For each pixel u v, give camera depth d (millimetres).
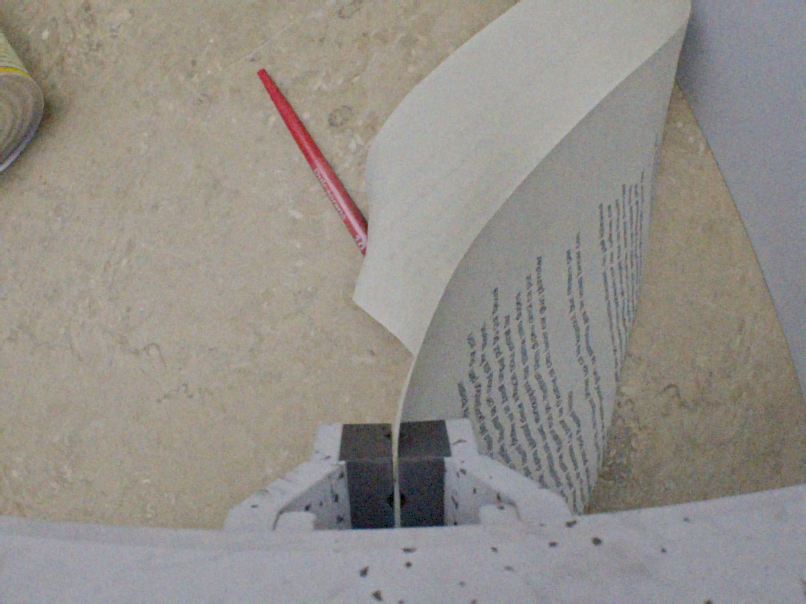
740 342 265
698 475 268
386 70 261
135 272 265
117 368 267
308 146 255
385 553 71
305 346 266
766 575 60
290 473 105
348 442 116
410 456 110
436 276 224
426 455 110
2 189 263
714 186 263
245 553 71
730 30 202
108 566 68
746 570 62
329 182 255
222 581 66
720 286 264
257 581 67
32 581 64
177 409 267
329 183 255
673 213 263
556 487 221
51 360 267
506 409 189
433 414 155
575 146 153
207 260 265
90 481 269
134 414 267
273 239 264
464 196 238
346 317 265
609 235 194
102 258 265
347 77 261
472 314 146
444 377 150
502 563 68
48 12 260
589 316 202
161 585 65
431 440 115
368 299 221
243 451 268
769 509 72
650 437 267
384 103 262
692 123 261
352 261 264
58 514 270
